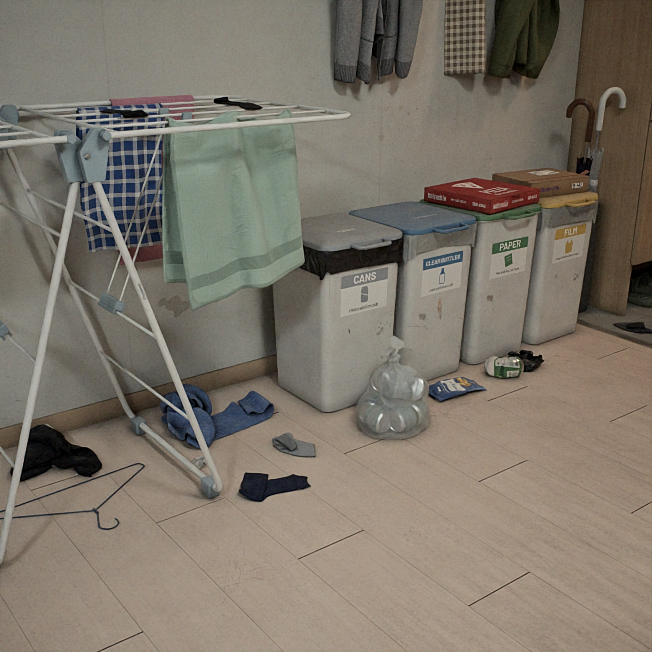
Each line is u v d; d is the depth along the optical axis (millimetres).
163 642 1580
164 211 1828
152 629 1613
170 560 1817
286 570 1786
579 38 3226
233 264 1930
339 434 2363
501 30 2837
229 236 1904
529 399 2583
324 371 2435
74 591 1718
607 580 1758
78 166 1590
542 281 2911
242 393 2615
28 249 2170
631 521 1964
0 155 2063
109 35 2141
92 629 1612
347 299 2382
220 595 1708
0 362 2210
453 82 2897
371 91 2695
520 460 2230
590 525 1947
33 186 2133
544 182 2851
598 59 3183
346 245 2308
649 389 2655
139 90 2230
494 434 2367
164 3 2204
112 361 2230
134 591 1719
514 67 3040
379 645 1575
